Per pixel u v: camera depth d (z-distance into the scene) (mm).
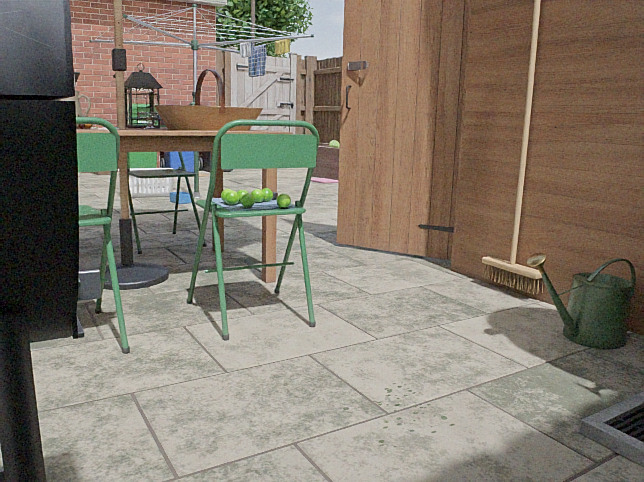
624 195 2143
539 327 2200
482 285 2765
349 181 3427
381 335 2084
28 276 373
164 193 5527
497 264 2651
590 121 2240
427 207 3191
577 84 2275
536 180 2498
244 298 2472
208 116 2489
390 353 1922
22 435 385
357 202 3422
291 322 2194
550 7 2347
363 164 3358
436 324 2211
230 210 2021
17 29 315
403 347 1977
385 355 1905
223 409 1518
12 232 346
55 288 391
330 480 1231
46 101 327
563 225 2396
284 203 2078
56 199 350
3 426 386
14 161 328
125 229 2646
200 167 8267
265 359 1846
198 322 2164
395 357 1890
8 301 380
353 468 1271
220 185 3224
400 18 3089
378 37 3171
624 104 2108
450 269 3032
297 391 1633
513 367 1827
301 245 2169
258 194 2185
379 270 2996
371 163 3329
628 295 1975
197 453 1311
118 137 1738
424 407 1557
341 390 1647
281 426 1442
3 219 339
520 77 2521
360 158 3361
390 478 1237
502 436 1414
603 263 2246
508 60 2570
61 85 330
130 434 1379
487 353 1938
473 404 1579
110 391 1594
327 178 7539
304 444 1362
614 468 1277
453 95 3003
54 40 326
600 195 2232
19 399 384
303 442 1371
